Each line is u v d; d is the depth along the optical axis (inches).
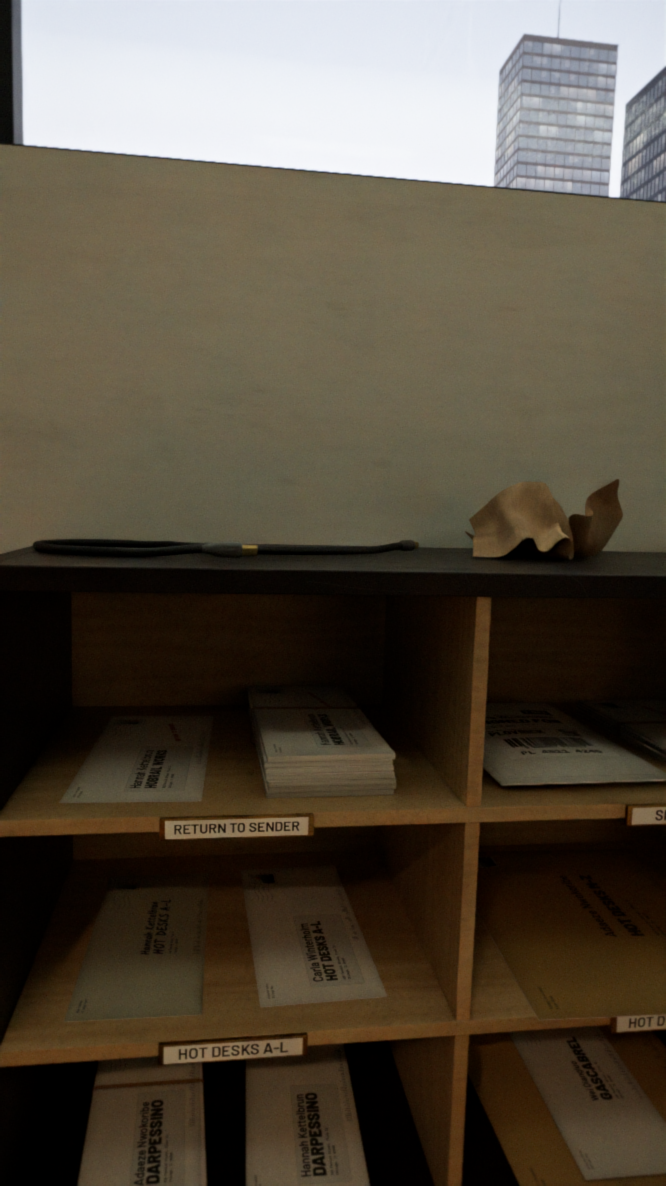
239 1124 29.38
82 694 34.37
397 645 33.39
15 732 24.54
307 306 34.31
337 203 34.00
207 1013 24.90
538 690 37.31
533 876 34.42
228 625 34.92
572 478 36.86
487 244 35.09
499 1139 29.00
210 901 31.82
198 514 34.66
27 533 33.74
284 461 34.92
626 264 36.07
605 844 38.32
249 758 28.11
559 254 35.59
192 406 34.11
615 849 37.72
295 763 24.35
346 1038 24.38
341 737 26.33
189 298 33.59
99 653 34.27
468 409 35.81
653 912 31.66
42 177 32.26
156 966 27.21
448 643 26.14
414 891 30.09
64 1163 27.45
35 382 33.11
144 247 33.11
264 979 26.70
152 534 34.48
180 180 33.01
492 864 35.53
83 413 33.51
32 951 27.29
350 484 35.44
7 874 23.80
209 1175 27.13
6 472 33.35
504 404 36.02
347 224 34.15
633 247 36.03
